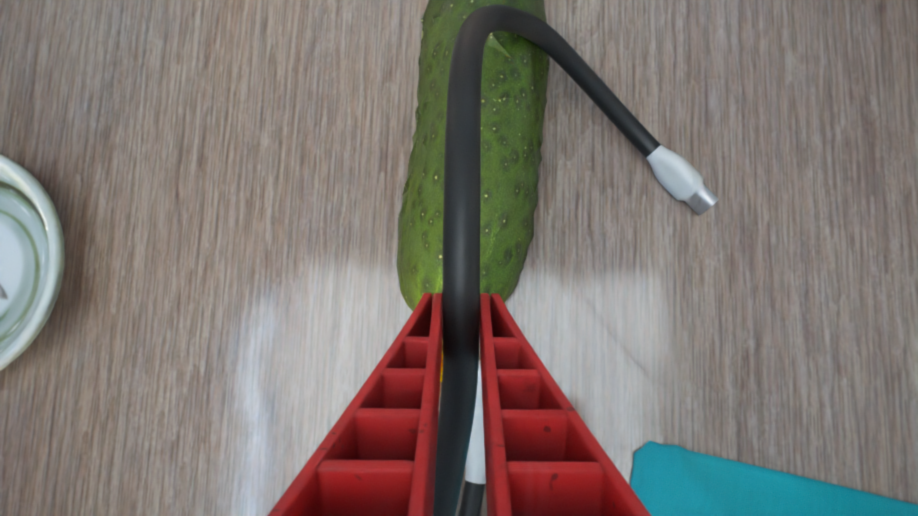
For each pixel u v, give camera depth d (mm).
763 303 249
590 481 81
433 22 235
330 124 272
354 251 263
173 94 279
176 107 278
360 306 260
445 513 142
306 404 256
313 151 271
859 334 244
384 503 82
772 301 249
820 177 254
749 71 263
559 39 228
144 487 255
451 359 134
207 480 254
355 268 262
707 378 246
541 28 218
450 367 134
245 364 260
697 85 263
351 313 260
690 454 241
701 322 249
